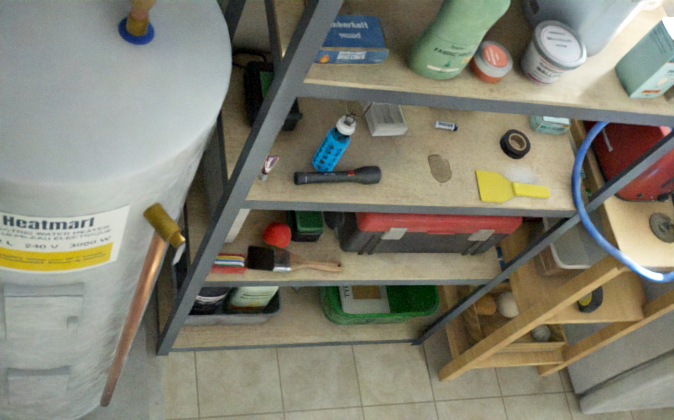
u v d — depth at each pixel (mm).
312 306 2195
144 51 1001
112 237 1055
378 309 2246
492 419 2283
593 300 1897
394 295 2299
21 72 926
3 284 1118
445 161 1544
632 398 2221
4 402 1642
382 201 1445
